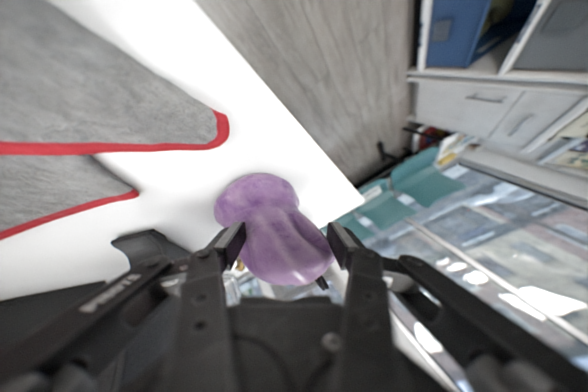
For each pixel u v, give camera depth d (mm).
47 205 97
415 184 1626
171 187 126
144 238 145
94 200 107
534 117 795
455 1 665
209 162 121
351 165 1735
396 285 71
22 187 84
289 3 611
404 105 1304
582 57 573
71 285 179
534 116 792
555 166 1219
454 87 932
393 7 747
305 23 674
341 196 272
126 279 58
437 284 58
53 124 67
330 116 1107
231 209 136
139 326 57
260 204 134
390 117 1355
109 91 61
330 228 112
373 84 1036
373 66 939
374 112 1237
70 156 79
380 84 1056
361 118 1235
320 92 941
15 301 156
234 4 563
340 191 254
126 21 60
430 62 929
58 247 130
